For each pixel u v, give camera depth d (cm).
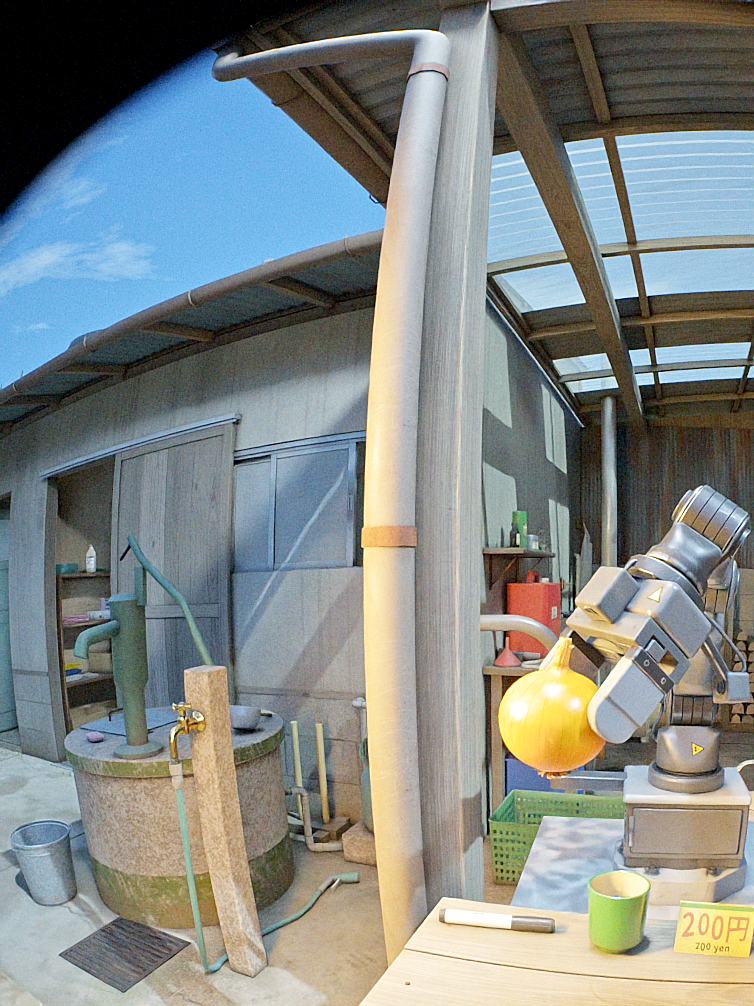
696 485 481.9
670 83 105.5
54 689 338.8
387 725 73.9
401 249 65.2
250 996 152.1
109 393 291.0
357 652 275.2
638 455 488.2
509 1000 58.0
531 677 46.0
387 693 73.3
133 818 172.7
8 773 306.0
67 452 304.3
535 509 351.5
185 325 251.0
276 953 176.6
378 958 180.6
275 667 285.9
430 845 83.2
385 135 121.3
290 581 277.8
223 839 154.1
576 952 67.1
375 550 71.0
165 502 285.1
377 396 68.5
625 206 172.6
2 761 327.2
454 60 64.7
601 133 125.9
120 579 299.0
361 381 257.3
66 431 303.0
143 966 154.1
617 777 110.6
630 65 98.3
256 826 201.9
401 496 70.7
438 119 63.2
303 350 261.0
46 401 291.5
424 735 81.0
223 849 154.6
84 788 174.8
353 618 273.4
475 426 79.8
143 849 174.7
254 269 190.0
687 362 351.6
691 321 276.7
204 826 155.0
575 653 51.5
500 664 268.8
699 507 48.4
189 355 276.7
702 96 109.5
